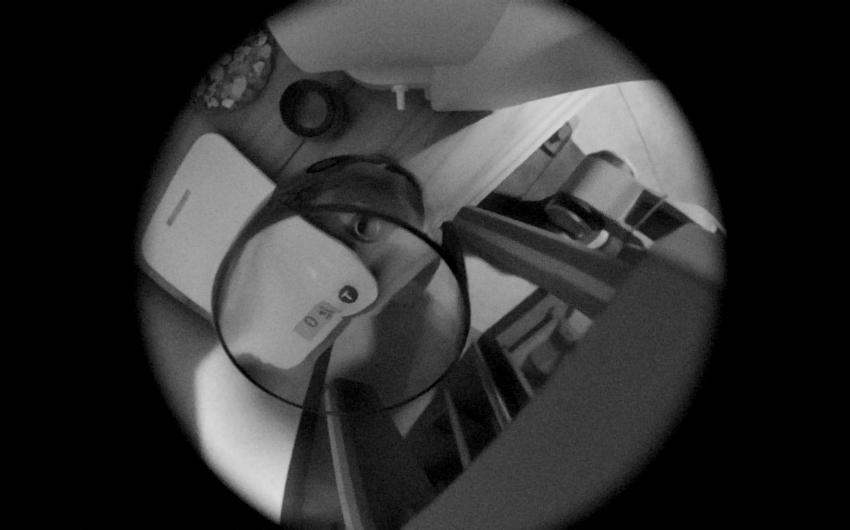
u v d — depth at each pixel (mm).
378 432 85
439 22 77
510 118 234
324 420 1599
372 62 104
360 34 79
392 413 1659
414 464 81
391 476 71
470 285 1323
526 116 235
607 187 526
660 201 460
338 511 2265
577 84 110
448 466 2094
